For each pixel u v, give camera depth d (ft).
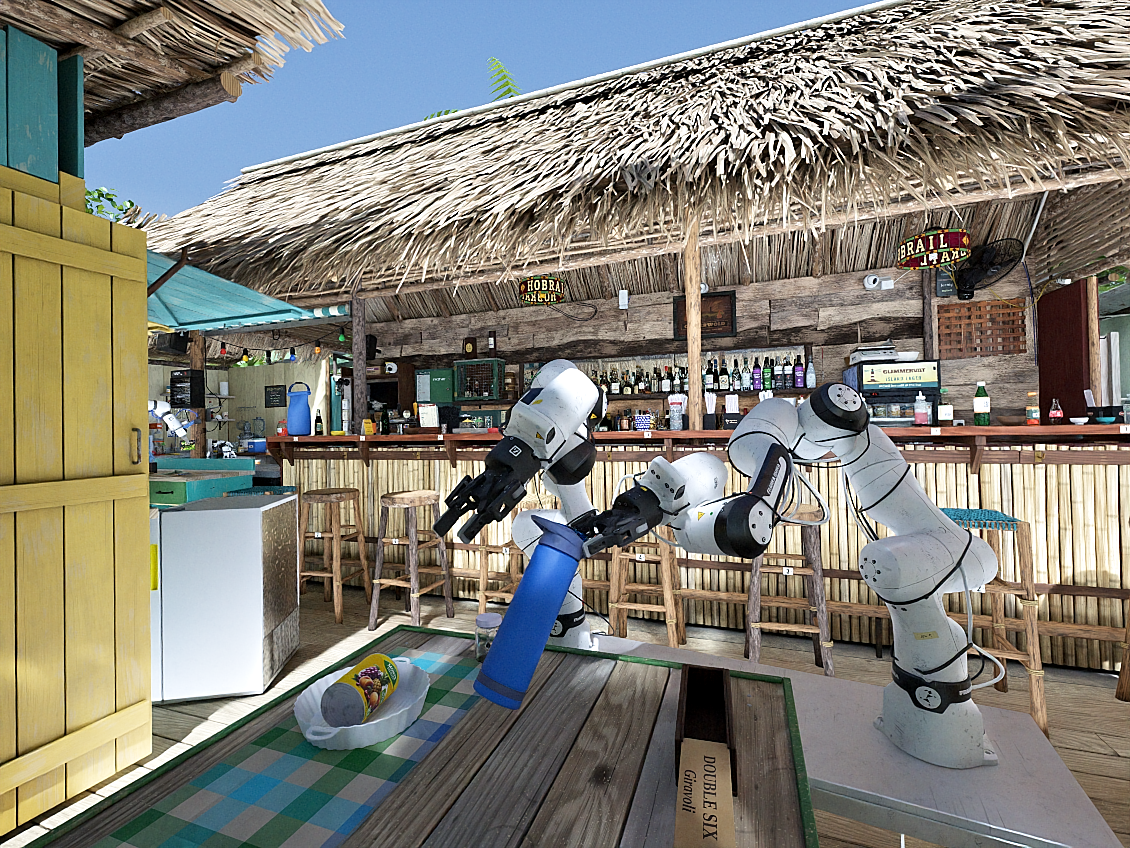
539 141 10.379
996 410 14.067
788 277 16.405
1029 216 13.624
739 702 2.744
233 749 2.425
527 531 4.144
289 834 1.903
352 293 13.007
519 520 4.222
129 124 6.741
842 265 15.686
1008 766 2.852
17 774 4.910
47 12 4.912
